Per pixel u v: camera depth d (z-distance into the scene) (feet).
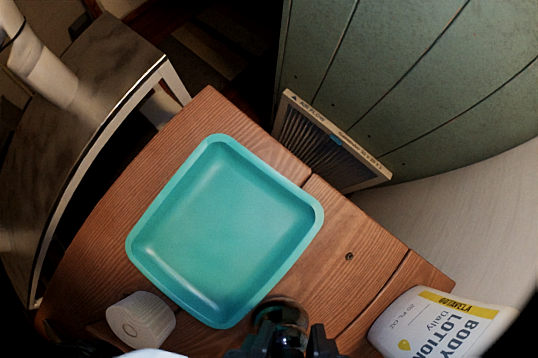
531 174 0.316
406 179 1.547
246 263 0.478
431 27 0.620
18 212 0.633
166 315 0.358
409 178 1.501
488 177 0.641
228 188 0.556
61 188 0.823
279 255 0.475
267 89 3.771
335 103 1.571
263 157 0.607
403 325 0.283
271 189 0.550
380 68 1.011
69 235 1.622
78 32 3.304
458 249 0.557
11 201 0.641
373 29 0.864
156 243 0.478
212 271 0.462
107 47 1.236
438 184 1.103
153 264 0.433
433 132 0.994
